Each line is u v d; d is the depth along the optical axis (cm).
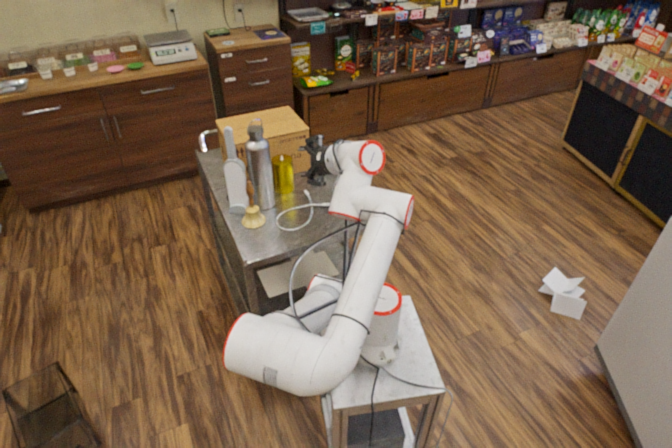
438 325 217.6
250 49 290.7
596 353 192.2
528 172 325.9
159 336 211.9
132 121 274.9
